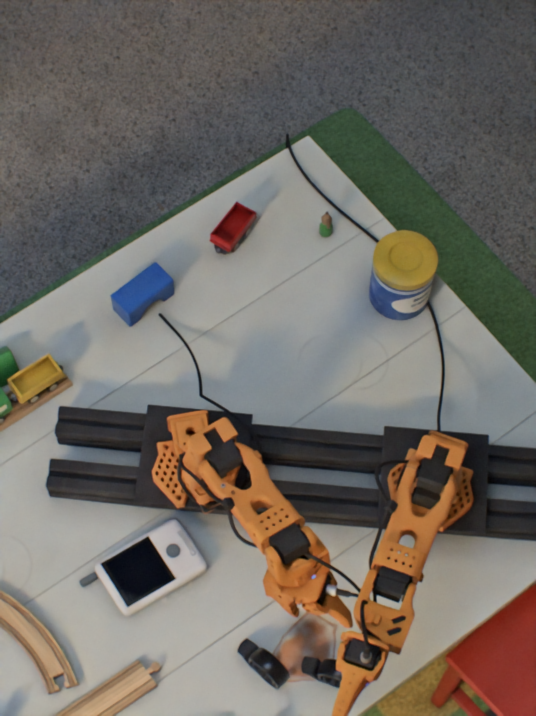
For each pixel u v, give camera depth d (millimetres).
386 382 1850
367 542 1747
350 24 2775
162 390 1841
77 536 1747
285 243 1946
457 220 2560
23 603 1705
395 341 1878
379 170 2605
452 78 2715
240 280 1918
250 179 1995
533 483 1769
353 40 2756
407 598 1411
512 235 2549
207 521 1759
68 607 1704
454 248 2528
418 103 2685
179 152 2625
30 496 1771
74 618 1698
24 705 1645
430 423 1823
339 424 1821
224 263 1930
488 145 2641
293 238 1950
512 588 1720
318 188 1989
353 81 2707
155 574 1699
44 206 2568
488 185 2599
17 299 2478
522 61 2739
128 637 1688
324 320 1891
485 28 2777
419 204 2571
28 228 2546
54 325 1884
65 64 2723
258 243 1946
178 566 1706
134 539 1746
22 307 2468
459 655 1900
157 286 1867
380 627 1393
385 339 1879
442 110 2678
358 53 2740
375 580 1422
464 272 2506
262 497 1456
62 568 1727
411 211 2564
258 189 1987
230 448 1494
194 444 1488
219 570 1729
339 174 2000
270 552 1407
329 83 2704
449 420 1825
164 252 1938
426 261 1814
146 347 1870
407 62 2732
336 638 1690
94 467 1747
